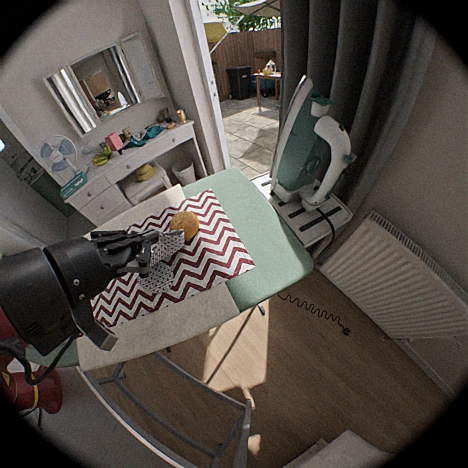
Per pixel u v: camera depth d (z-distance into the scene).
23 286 0.067
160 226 0.390
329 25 0.188
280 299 1.048
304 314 0.962
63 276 0.102
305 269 0.285
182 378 0.813
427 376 0.458
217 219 0.377
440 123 0.188
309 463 0.256
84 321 0.141
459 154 0.179
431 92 0.165
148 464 0.154
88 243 0.139
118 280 0.320
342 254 0.705
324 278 1.073
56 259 0.103
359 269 0.654
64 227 1.771
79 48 0.552
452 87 0.116
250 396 0.713
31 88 0.496
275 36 2.462
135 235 0.230
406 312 0.478
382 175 0.418
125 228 0.406
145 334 0.251
